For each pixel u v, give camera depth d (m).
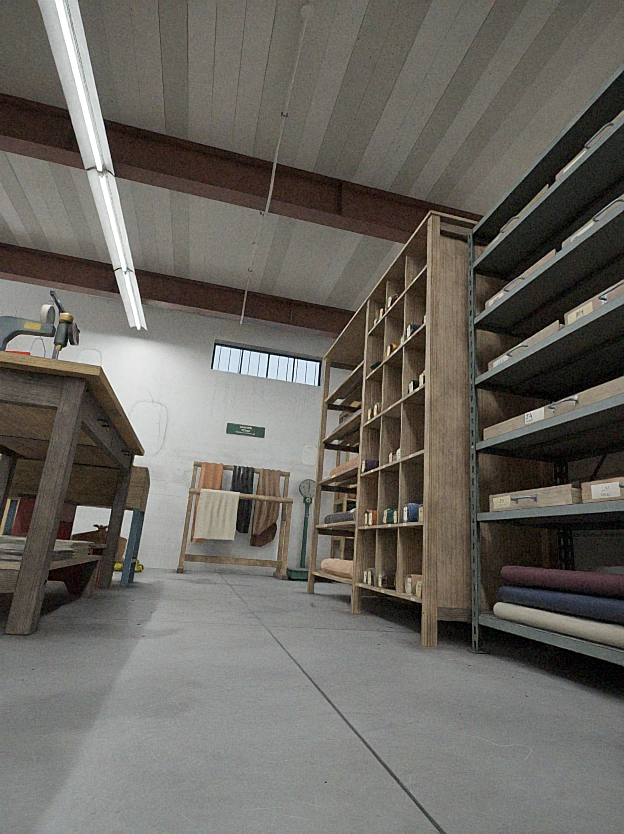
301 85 2.894
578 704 1.173
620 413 1.445
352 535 3.773
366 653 1.576
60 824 0.529
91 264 4.989
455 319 2.234
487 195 3.641
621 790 0.723
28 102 3.147
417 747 0.825
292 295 5.305
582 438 1.679
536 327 2.132
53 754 0.692
